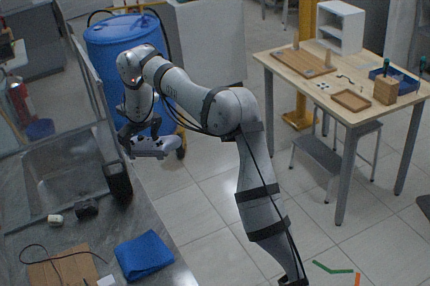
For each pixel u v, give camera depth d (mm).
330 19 2389
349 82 2050
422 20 3295
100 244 1287
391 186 2574
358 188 2577
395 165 2724
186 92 803
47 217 1346
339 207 2241
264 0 4730
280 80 3688
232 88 786
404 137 2956
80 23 4232
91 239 1305
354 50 2308
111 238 1304
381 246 2223
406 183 2587
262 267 2171
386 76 1856
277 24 4762
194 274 2160
